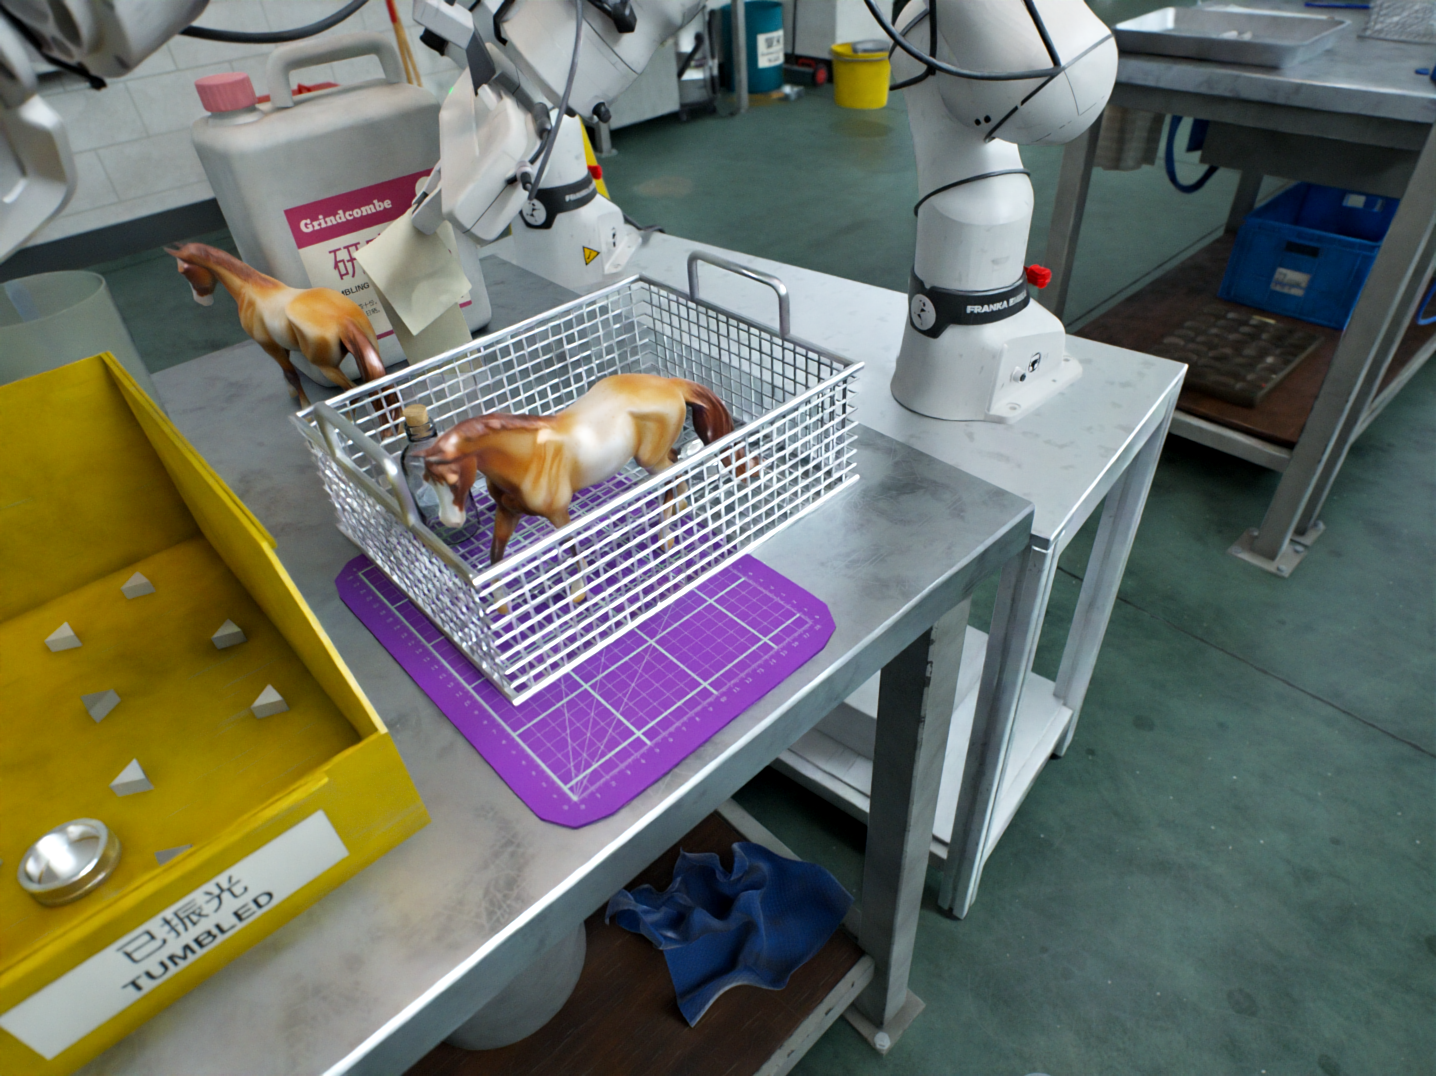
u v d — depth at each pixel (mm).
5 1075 346
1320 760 1431
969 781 1057
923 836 884
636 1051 984
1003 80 654
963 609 685
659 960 1062
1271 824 1349
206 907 377
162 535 631
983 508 625
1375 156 1961
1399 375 1987
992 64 705
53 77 3197
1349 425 1674
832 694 530
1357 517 1892
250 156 682
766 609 555
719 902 1110
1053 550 823
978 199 822
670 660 526
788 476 660
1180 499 1975
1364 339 1483
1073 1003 1166
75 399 557
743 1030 995
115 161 3427
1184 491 1996
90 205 3434
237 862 378
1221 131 2160
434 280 681
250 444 751
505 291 971
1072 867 1314
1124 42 1671
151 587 598
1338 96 1428
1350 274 2085
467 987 400
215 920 383
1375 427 2147
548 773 468
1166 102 1650
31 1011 341
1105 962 1204
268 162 692
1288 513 1721
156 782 476
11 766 491
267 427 771
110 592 603
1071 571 1813
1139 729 1499
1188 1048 1116
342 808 406
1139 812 1378
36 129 373
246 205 703
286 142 695
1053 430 923
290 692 522
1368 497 1942
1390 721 1482
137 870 435
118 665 548
